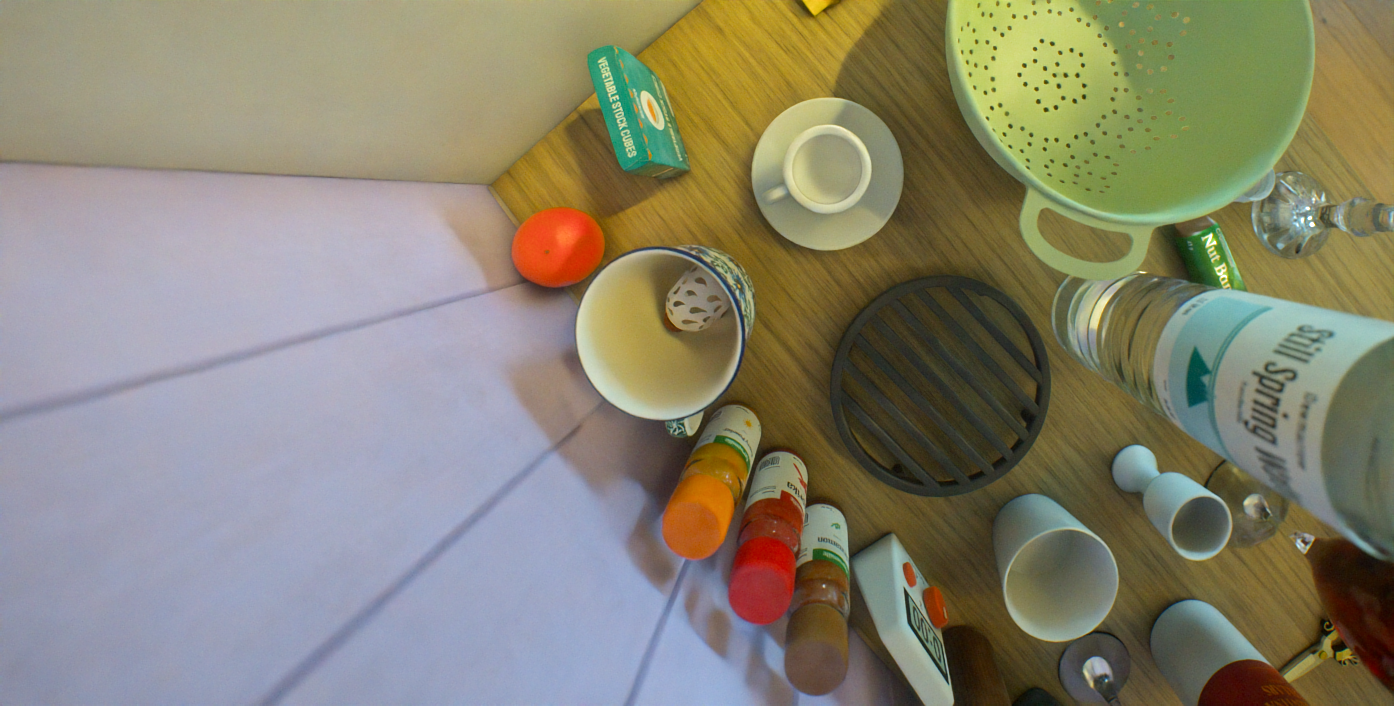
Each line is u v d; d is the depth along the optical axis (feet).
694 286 0.812
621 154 0.758
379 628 0.374
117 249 0.393
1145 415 0.974
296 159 0.583
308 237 0.565
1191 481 0.817
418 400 0.545
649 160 0.761
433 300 0.669
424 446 0.513
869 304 0.928
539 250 0.800
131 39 0.364
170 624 0.285
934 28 1.010
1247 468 0.502
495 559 0.493
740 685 0.629
